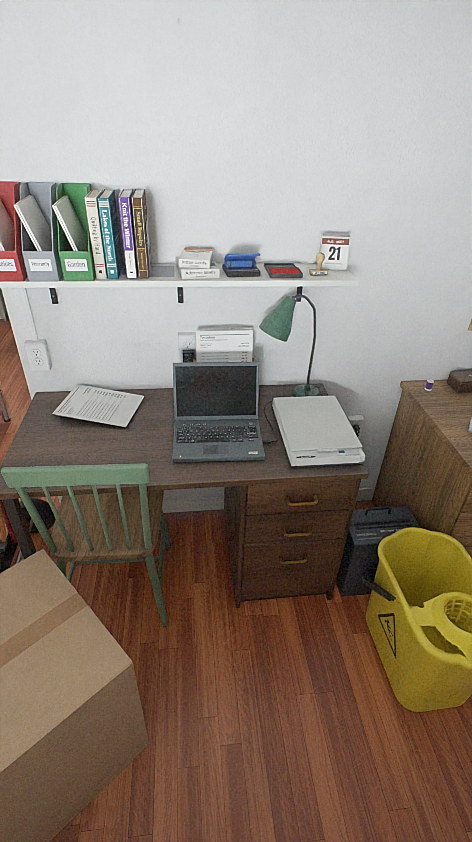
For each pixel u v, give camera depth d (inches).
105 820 52.08
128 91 52.08
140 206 52.56
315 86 53.91
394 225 64.31
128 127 54.03
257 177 58.74
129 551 61.65
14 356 143.28
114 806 53.14
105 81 51.31
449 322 74.31
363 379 78.74
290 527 64.11
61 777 46.26
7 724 41.74
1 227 53.96
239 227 61.99
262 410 70.31
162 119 53.98
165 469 58.29
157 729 59.79
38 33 48.35
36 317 65.75
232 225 61.73
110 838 50.83
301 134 56.56
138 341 69.75
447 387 78.21
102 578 78.27
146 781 55.19
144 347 70.44
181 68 51.46
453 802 54.56
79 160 55.35
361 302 70.45
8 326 161.57
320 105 55.06
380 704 63.26
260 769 56.59
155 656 67.62
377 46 52.43
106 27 48.72
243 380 64.88
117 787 54.61
